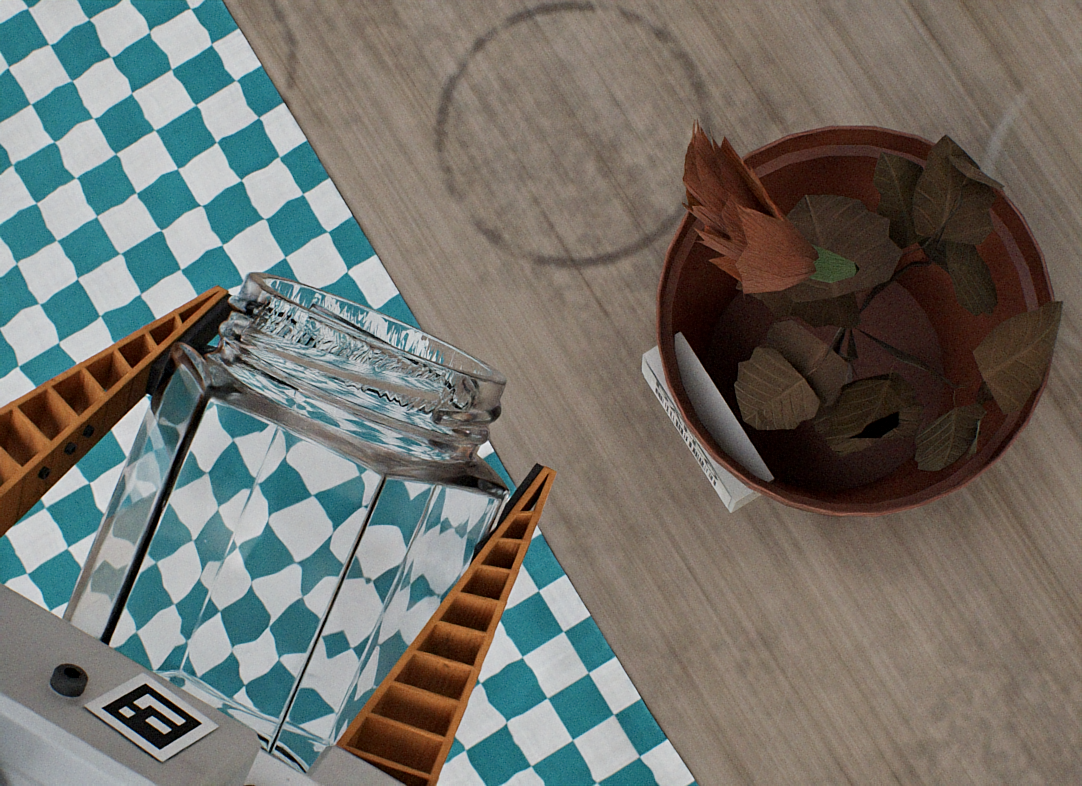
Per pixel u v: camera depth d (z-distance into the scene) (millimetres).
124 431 734
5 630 295
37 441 425
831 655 713
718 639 715
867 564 718
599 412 730
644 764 708
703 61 752
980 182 622
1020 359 605
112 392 440
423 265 742
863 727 708
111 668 297
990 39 750
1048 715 707
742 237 526
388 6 760
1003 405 609
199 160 751
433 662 412
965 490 721
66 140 754
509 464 728
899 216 618
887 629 714
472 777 709
